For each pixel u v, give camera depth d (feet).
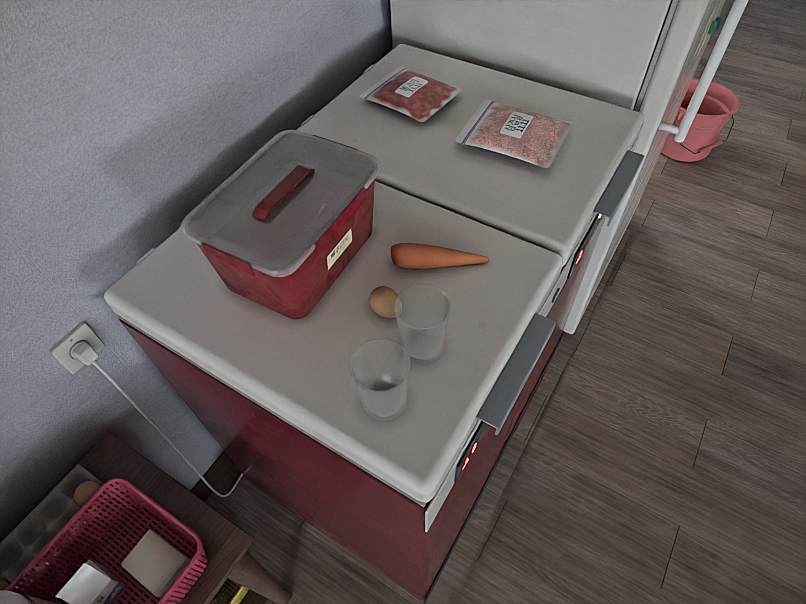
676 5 3.274
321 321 2.621
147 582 2.849
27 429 3.087
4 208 2.480
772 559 4.727
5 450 3.015
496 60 4.145
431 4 4.104
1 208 2.469
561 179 3.215
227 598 4.153
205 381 2.813
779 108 8.836
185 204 3.435
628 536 4.877
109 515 3.073
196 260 2.886
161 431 4.000
